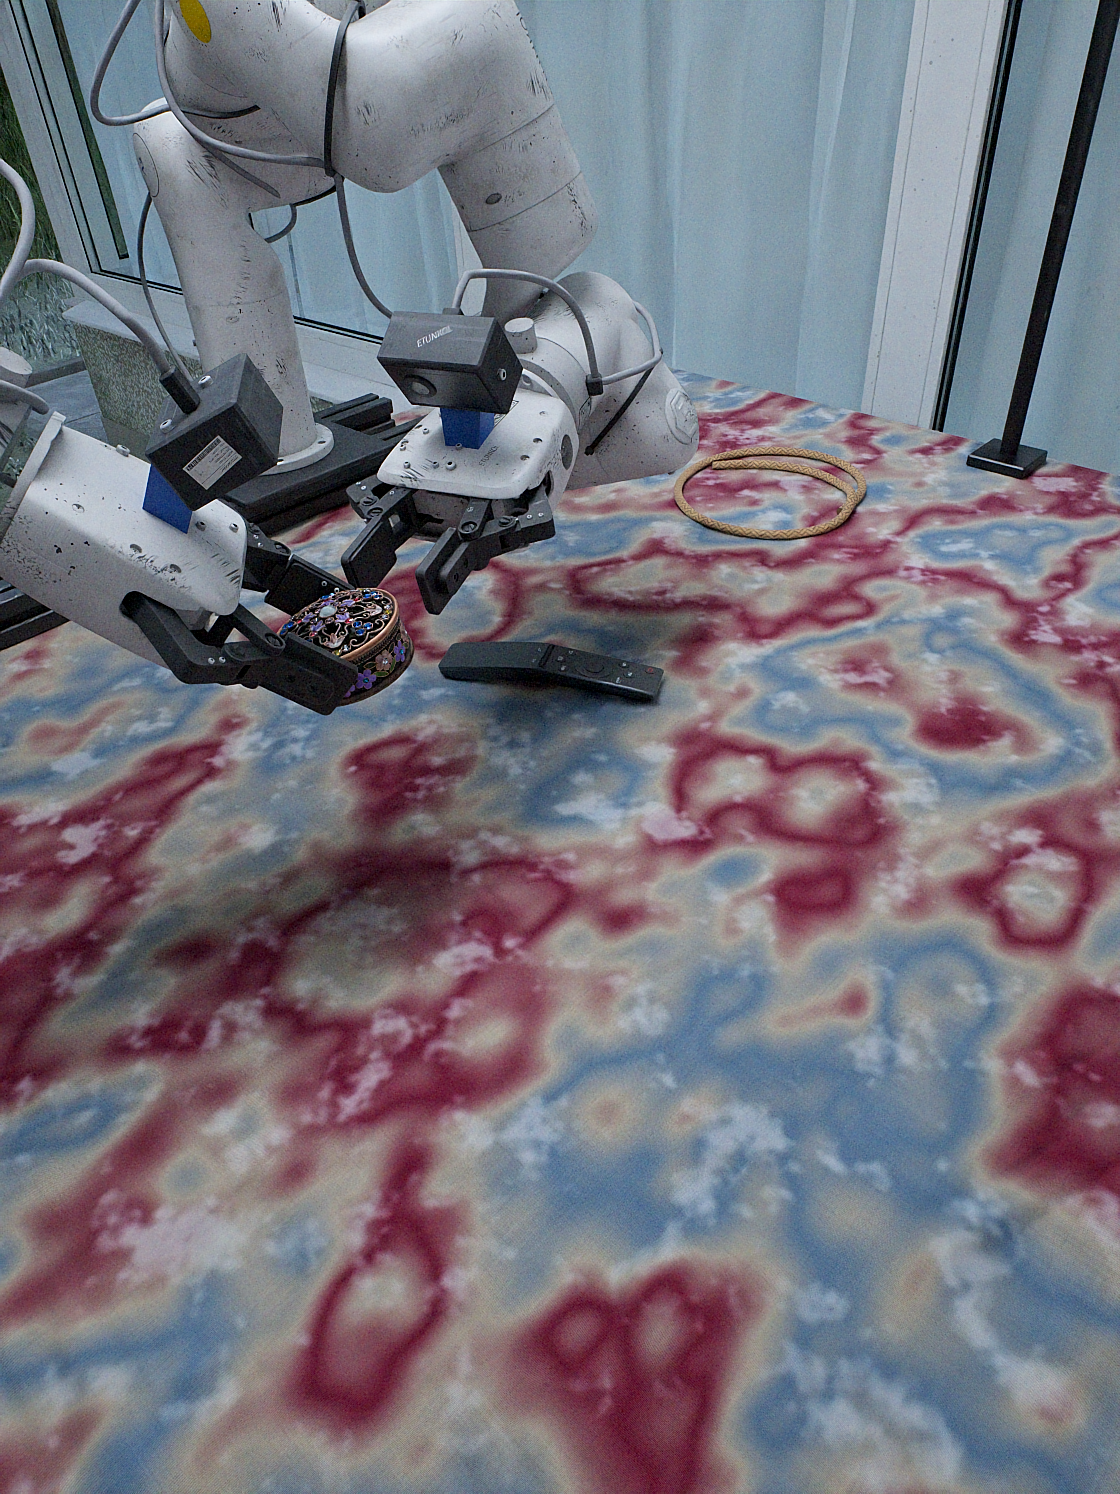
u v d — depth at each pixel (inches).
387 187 23.12
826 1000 20.37
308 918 22.82
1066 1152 17.56
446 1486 14.10
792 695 28.68
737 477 40.63
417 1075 19.45
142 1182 17.95
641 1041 19.82
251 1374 15.37
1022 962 20.87
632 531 37.27
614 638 31.51
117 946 22.41
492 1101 18.93
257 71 22.49
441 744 27.66
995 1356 15.06
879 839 23.94
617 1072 19.30
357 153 22.46
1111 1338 15.16
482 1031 20.19
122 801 26.39
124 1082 19.61
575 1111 18.68
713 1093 18.84
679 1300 15.95
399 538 23.62
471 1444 14.50
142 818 25.81
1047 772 25.55
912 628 31.16
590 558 35.76
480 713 28.71
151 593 17.26
